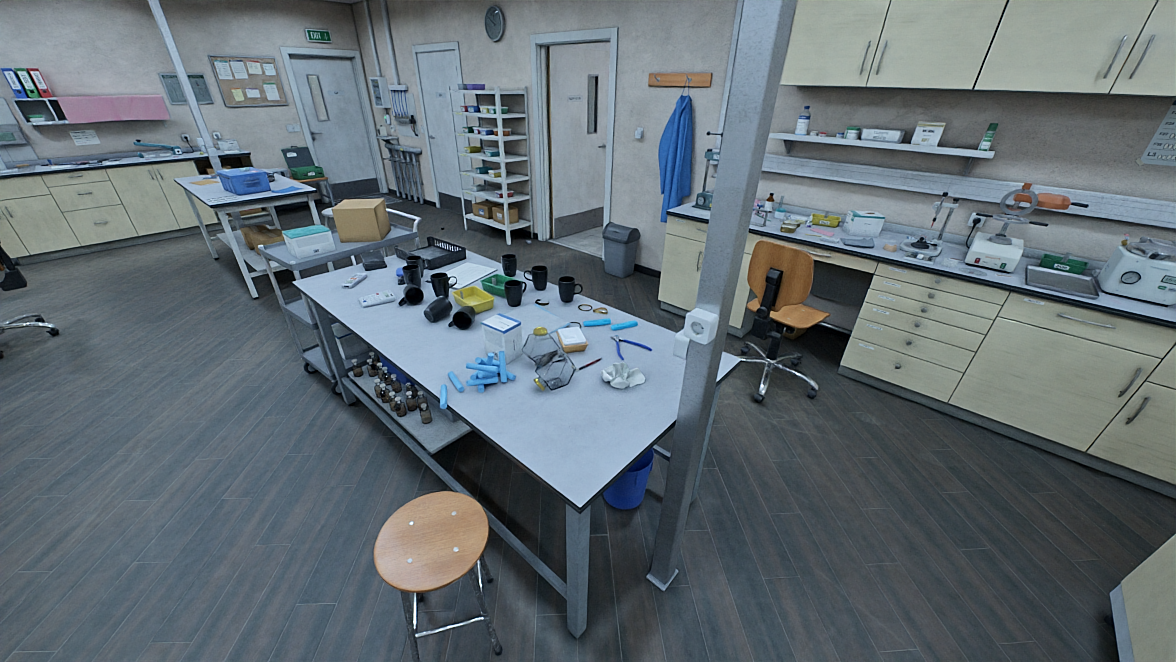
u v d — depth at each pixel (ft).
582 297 6.740
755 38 2.554
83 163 15.244
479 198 19.336
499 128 14.822
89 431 7.706
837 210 10.076
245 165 19.241
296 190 12.409
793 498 6.679
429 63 18.132
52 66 14.662
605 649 4.847
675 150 11.869
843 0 7.800
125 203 15.923
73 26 14.687
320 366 8.742
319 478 6.889
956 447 7.666
